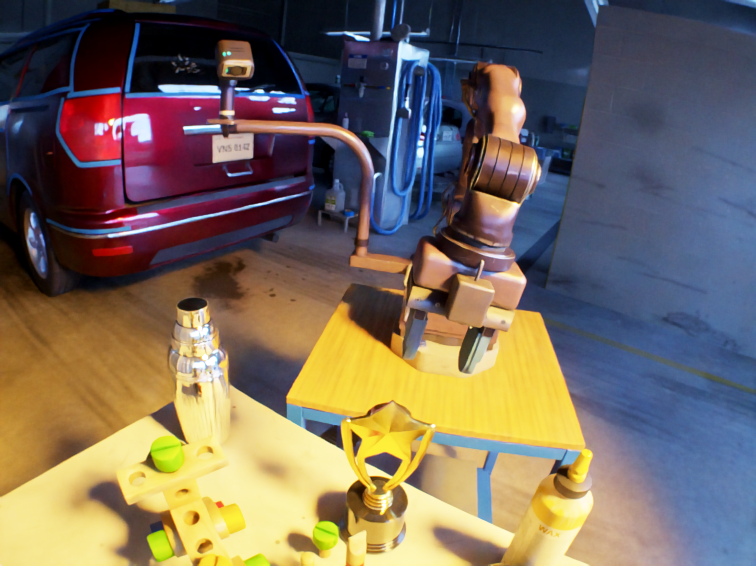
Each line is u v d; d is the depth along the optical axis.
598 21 2.588
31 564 0.387
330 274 3.238
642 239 2.902
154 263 2.236
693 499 1.457
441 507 0.582
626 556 1.234
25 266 2.789
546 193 7.902
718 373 2.407
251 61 0.697
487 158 0.335
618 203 2.927
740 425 1.907
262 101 2.492
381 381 0.845
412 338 0.403
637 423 1.924
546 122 11.328
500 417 0.774
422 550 0.513
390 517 0.489
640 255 2.942
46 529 0.437
